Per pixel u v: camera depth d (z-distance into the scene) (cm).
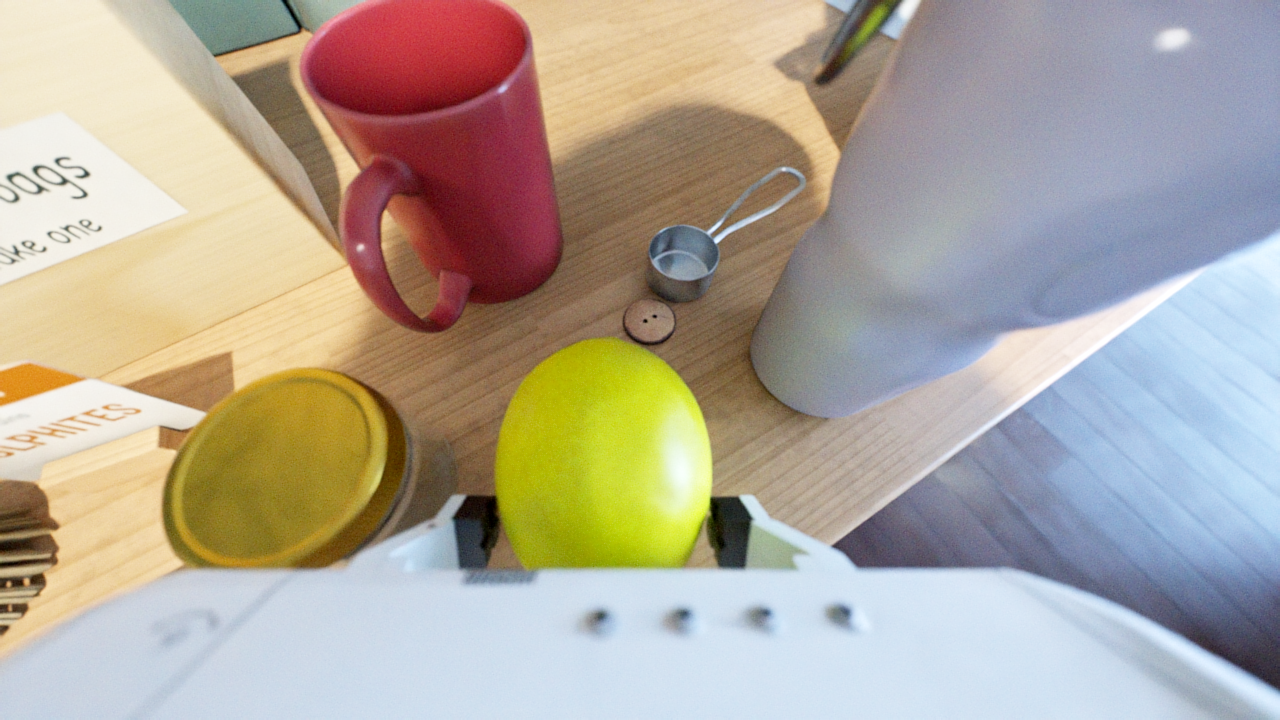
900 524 100.6
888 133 8.4
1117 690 5.7
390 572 8.0
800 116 26.7
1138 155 5.6
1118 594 94.1
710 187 24.0
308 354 19.4
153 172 14.4
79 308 16.4
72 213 14.1
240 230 17.4
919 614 7.0
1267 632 90.8
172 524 10.6
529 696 5.5
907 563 97.0
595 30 31.0
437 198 14.2
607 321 20.1
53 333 16.5
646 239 22.3
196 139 14.4
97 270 15.7
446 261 17.5
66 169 13.2
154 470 16.9
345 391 12.2
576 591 7.4
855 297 11.3
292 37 30.8
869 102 9.3
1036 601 7.3
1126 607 93.0
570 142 25.7
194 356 19.4
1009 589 7.6
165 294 17.7
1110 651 6.2
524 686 5.6
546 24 31.4
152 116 13.4
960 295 8.8
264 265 19.2
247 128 17.5
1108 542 98.7
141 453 15.7
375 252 12.7
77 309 16.4
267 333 19.9
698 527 11.5
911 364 11.9
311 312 20.4
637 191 23.9
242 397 12.2
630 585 7.6
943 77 6.9
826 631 6.6
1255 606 92.9
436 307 18.5
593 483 9.9
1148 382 116.3
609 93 27.8
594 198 23.7
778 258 21.8
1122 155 5.7
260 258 18.8
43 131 12.3
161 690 5.5
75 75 11.9
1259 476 105.1
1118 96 5.3
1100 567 96.4
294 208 18.0
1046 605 7.2
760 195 23.7
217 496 11.0
